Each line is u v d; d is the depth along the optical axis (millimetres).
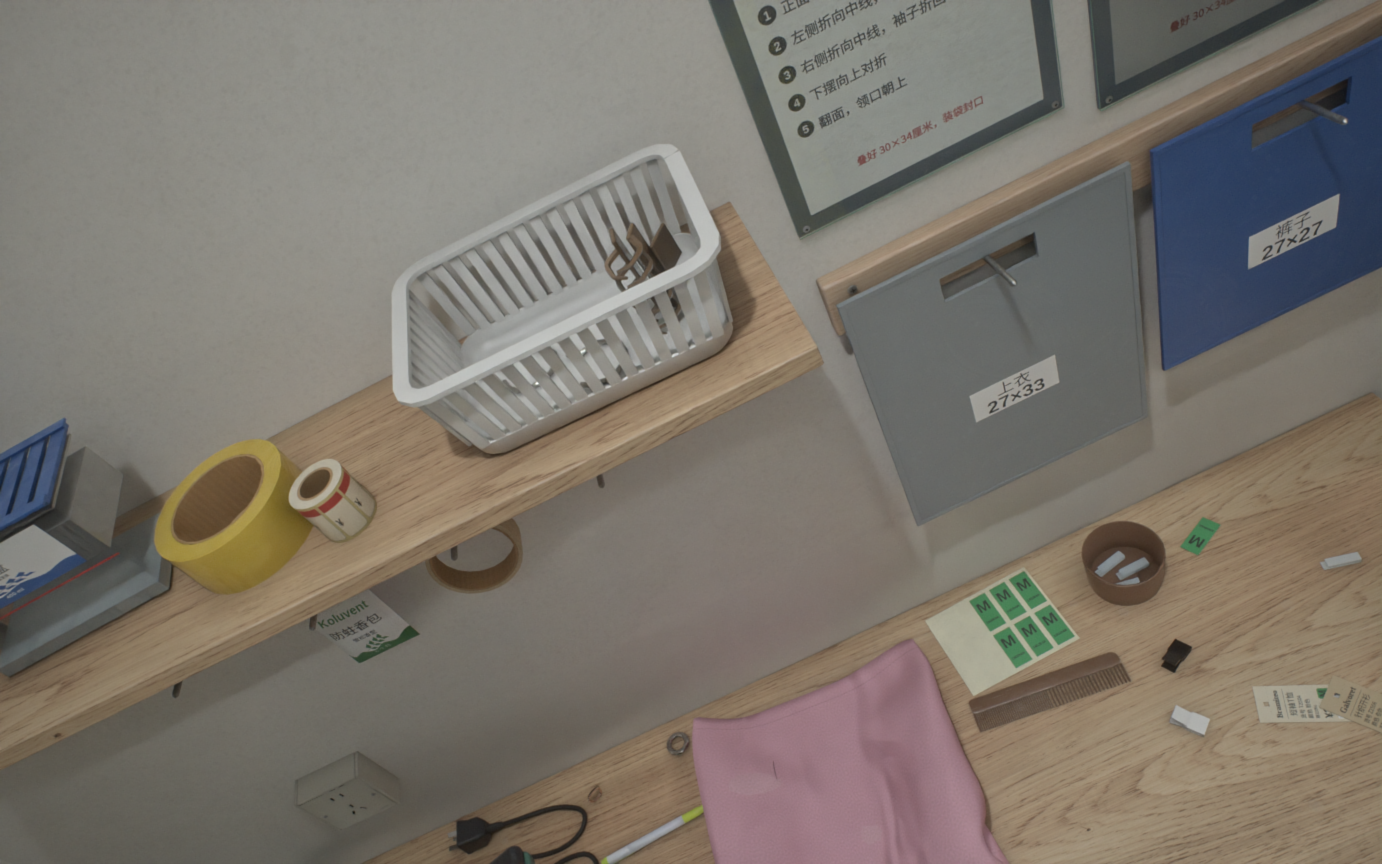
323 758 1127
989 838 1009
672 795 1194
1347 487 1117
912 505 1028
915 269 821
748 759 1150
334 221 702
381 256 729
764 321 666
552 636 1085
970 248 822
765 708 1220
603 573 1037
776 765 1148
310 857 1262
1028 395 962
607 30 662
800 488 1028
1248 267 921
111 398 749
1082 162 814
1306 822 929
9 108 598
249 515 672
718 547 1057
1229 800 965
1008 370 931
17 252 657
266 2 596
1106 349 947
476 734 1174
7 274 665
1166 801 986
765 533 1062
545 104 685
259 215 684
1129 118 821
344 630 922
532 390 636
